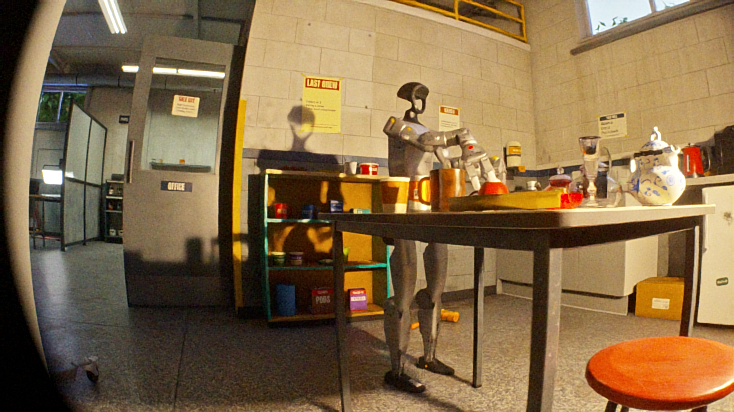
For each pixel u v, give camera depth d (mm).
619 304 2454
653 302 2241
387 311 1533
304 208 2448
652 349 622
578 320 2421
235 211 2377
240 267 2356
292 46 2677
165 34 5226
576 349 1856
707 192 1876
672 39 2598
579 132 3464
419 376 1613
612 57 3137
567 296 2872
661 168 694
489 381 1539
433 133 1484
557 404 1254
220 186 2592
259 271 2430
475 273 1534
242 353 1687
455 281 3280
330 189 2753
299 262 2386
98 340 1313
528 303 3056
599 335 2043
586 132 3394
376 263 2674
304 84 2714
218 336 1879
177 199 2367
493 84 3702
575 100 3510
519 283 3343
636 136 2934
